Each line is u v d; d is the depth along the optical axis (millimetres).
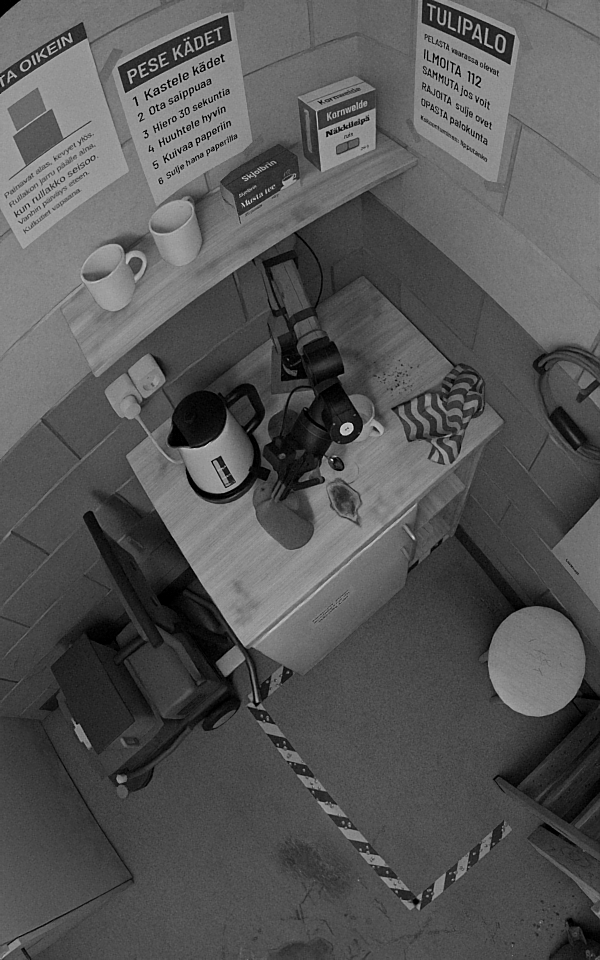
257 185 798
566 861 1449
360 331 1367
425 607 2099
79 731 1565
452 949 1748
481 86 665
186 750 1928
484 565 2093
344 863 1838
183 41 565
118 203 741
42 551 1257
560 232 773
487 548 1973
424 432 1285
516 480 1465
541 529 1515
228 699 1873
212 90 683
